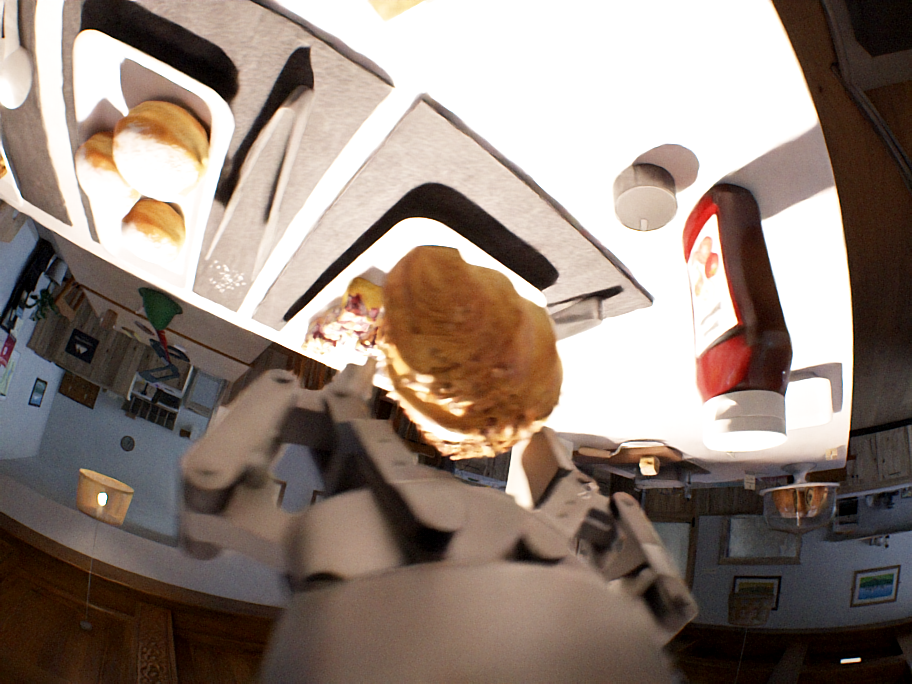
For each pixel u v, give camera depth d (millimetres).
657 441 962
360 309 461
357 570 67
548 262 388
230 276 537
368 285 474
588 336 523
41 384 3921
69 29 158
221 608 2440
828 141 982
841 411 587
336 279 447
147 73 218
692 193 276
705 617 4393
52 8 132
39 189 369
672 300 410
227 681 1807
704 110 210
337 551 69
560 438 1069
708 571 4717
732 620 2357
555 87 227
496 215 342
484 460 4096
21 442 3417
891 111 726
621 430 915
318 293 539
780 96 178
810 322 377
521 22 190
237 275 531
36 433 4008
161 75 222
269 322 676
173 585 2440
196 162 264
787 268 314
